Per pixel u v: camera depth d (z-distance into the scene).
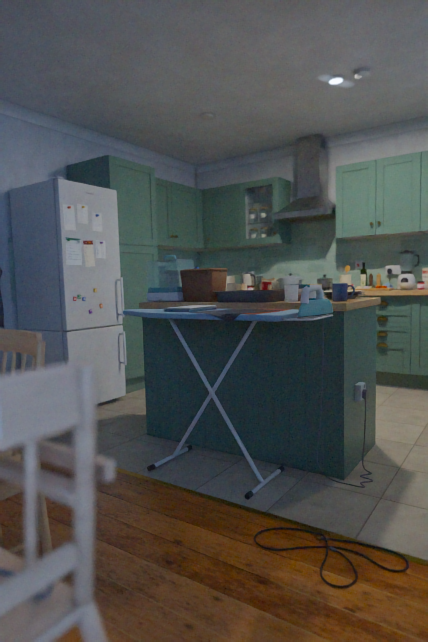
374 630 1.307
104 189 3.738
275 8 2.503
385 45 2.933
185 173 5.713
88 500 0.627
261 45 2.891
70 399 0.586
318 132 4.626
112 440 2.971
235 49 2.932
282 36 2.792
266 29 2.709
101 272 3.737
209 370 2.712
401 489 2.173
